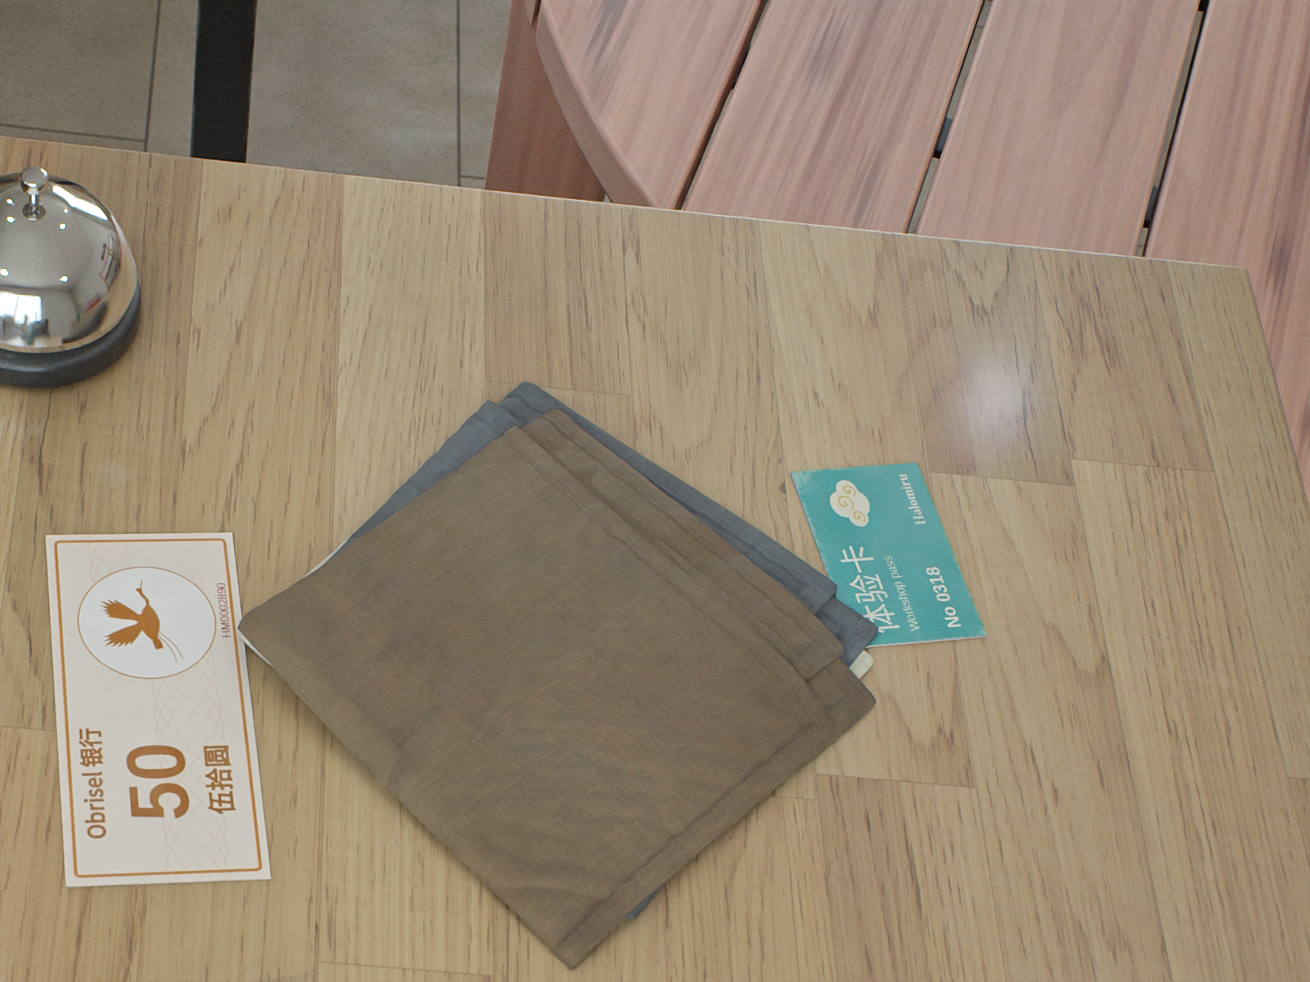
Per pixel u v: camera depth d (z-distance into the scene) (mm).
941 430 1141
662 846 979
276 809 980
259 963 939
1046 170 1548
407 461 1093
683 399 1134
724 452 1118
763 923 975
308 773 991
